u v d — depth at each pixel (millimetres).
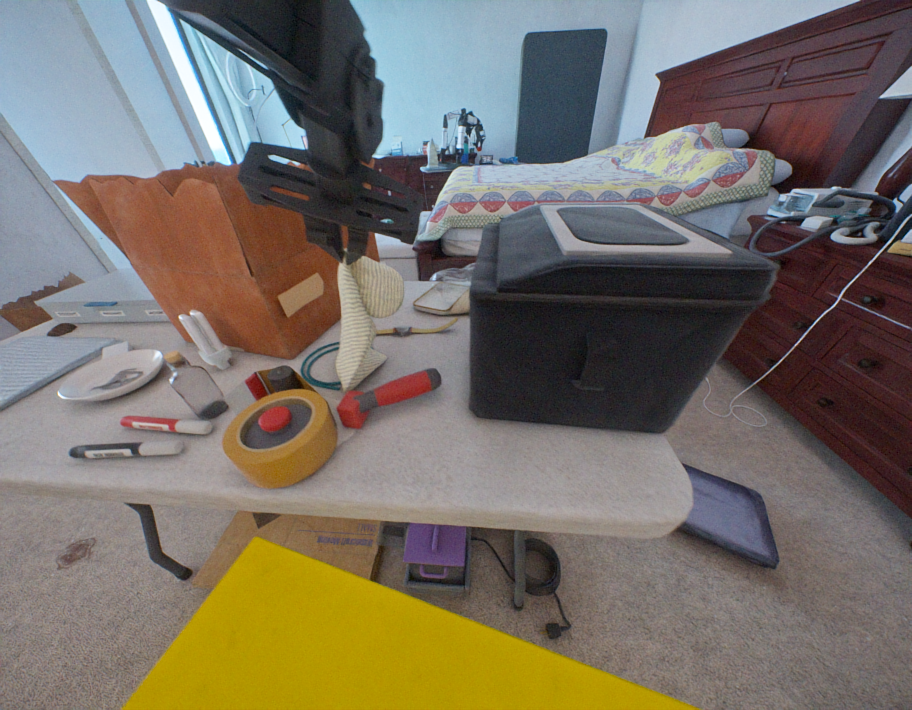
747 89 1915
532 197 1675
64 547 965
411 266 2146
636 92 3474
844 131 1403
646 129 2987
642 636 758
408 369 484
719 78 2140
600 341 282
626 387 324
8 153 1424
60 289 1529
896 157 1347
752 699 670
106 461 357
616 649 740
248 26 100
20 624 810
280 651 245
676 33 2804
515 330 298
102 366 483
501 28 3530
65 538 988
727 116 2070
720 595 821
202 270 440
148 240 441
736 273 238
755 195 1591
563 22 3477
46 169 2358
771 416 1326
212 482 330
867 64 1333
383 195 268
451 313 622
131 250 460
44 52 1933
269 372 402
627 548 920
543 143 3904
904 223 890
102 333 606
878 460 967
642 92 3352
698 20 2533
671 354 292
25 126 2188
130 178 479
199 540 971
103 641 778
